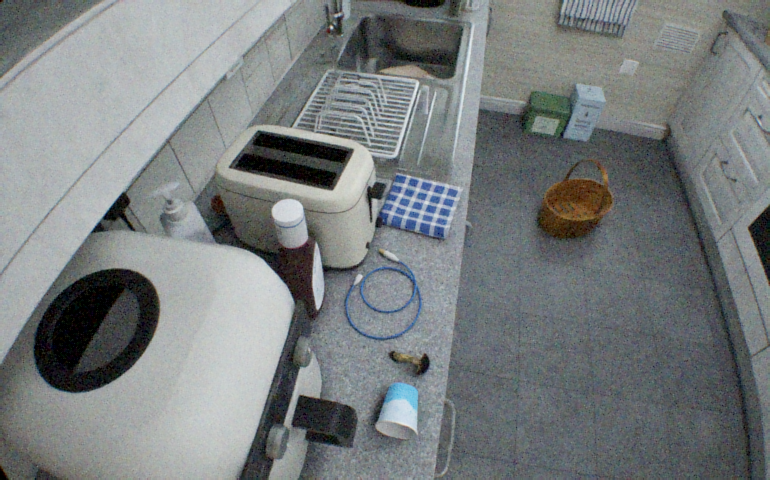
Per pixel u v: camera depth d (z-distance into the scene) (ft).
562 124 7.660
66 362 0.976
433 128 3.287
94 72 0.703
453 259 2.442
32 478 1.556
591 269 5.963
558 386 4.847
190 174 2.648
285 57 3.745
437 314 2.206
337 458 1.743
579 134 7.844
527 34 7.113
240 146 2.138
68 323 1.049
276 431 1.128
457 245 2.510
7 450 1.421
